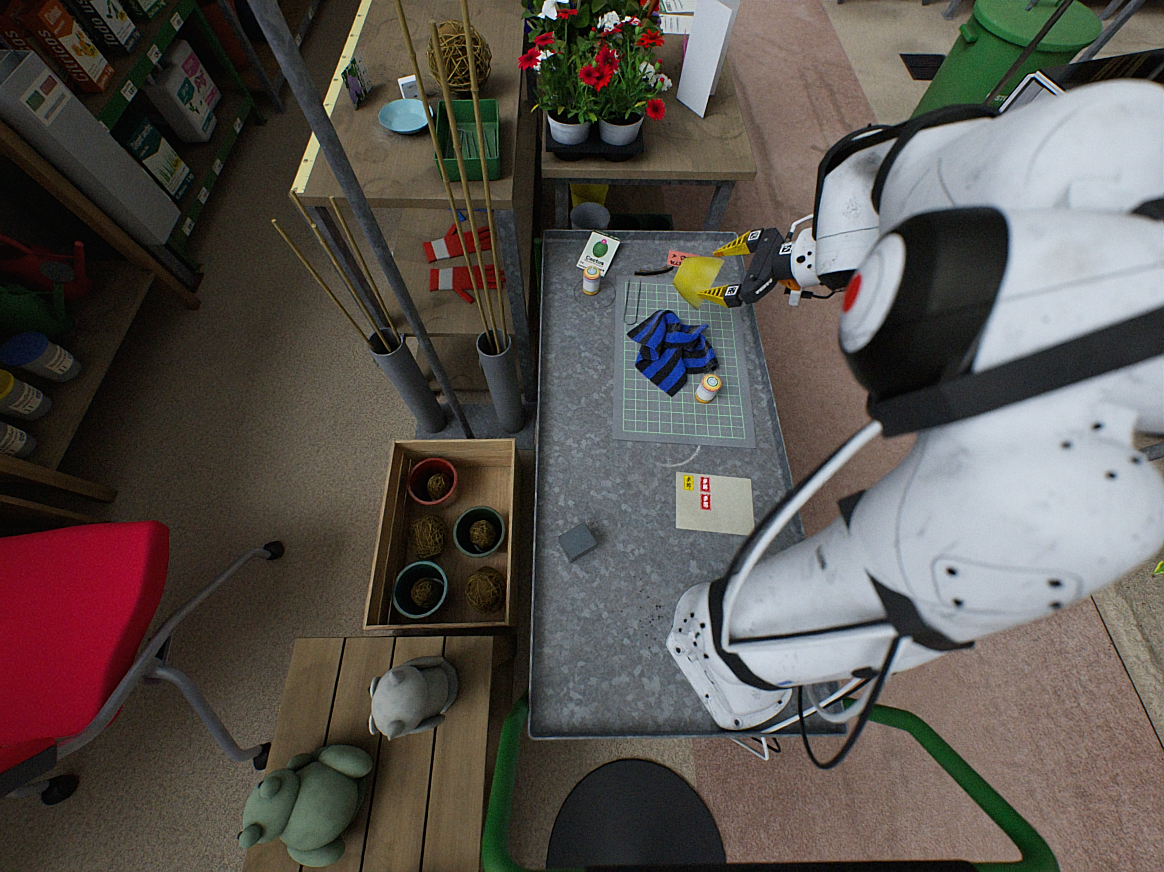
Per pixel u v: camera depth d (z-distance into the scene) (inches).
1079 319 7.90
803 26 113.03
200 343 69.19
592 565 31.27
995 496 8.57
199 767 47.03
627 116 35.99
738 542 32.17
